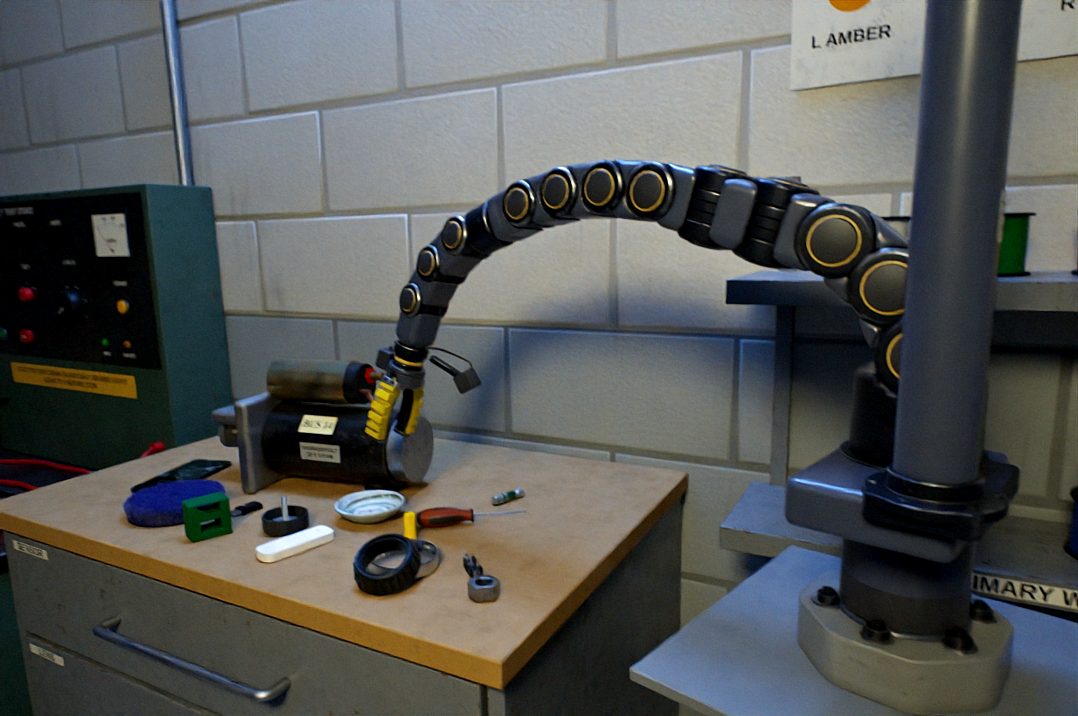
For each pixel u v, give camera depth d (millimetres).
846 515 538
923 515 479
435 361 939
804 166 1024
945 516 473
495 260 1291
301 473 1146
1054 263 905
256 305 1604
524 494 1097
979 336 469
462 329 1351
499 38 1216
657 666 642
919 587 583
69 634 1073
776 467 1099
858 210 574
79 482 1205
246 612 860
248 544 942
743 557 1164
